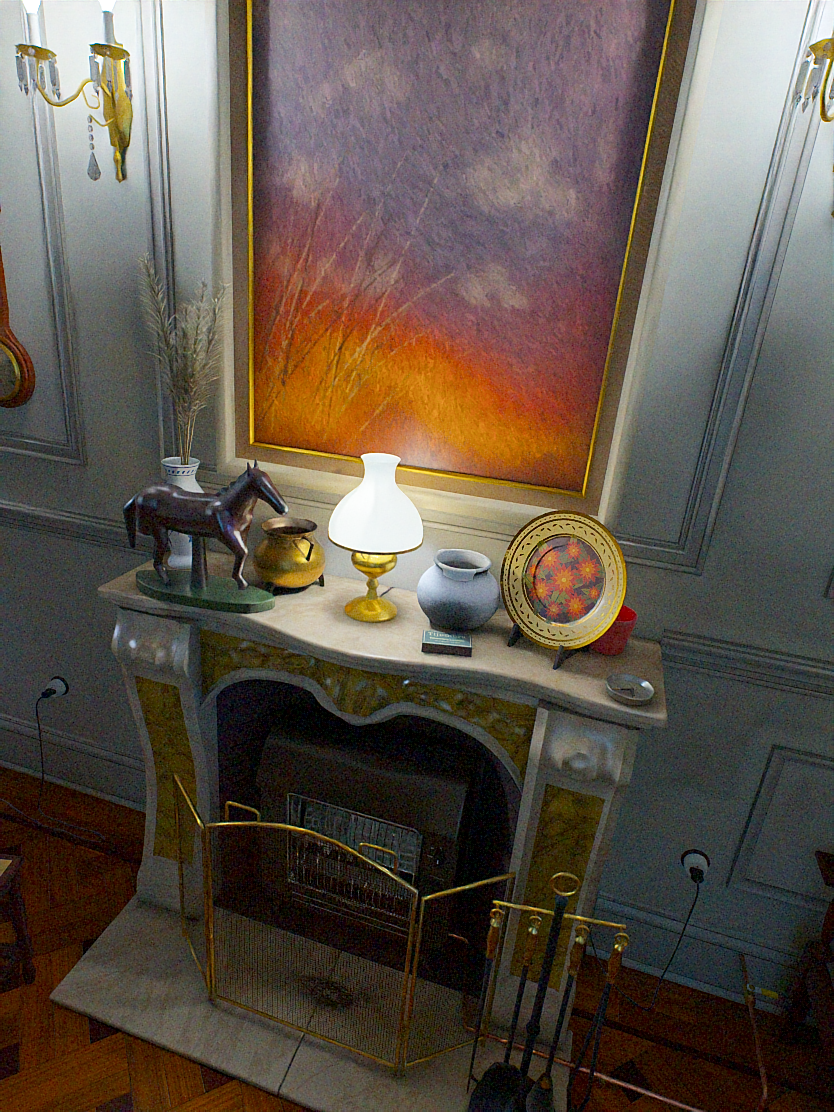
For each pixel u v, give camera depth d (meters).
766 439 1.425
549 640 1.491
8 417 2.004
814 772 1.635
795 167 1.252
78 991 1.745
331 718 1.910
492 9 1.305
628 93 1.286
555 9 1.276
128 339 1.798
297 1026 1.674
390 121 1.423
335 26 1.394
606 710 1.353
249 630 1.615
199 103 1.540
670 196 1.284
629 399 1.425
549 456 1.557
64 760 2.421
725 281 1.353
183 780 1.899
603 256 1.389
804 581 1.497
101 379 1.864
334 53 1.412
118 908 2.003
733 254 1.334
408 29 1.358
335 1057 1.647
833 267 1.293
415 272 1.510
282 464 1.746
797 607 1.520
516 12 1.295
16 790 2.414
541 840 1.576
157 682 1.719
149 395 1.836
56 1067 1.594
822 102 1.111
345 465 1.701
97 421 1.915
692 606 1.589
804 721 1.601
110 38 1.411
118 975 1.793
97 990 1.751
